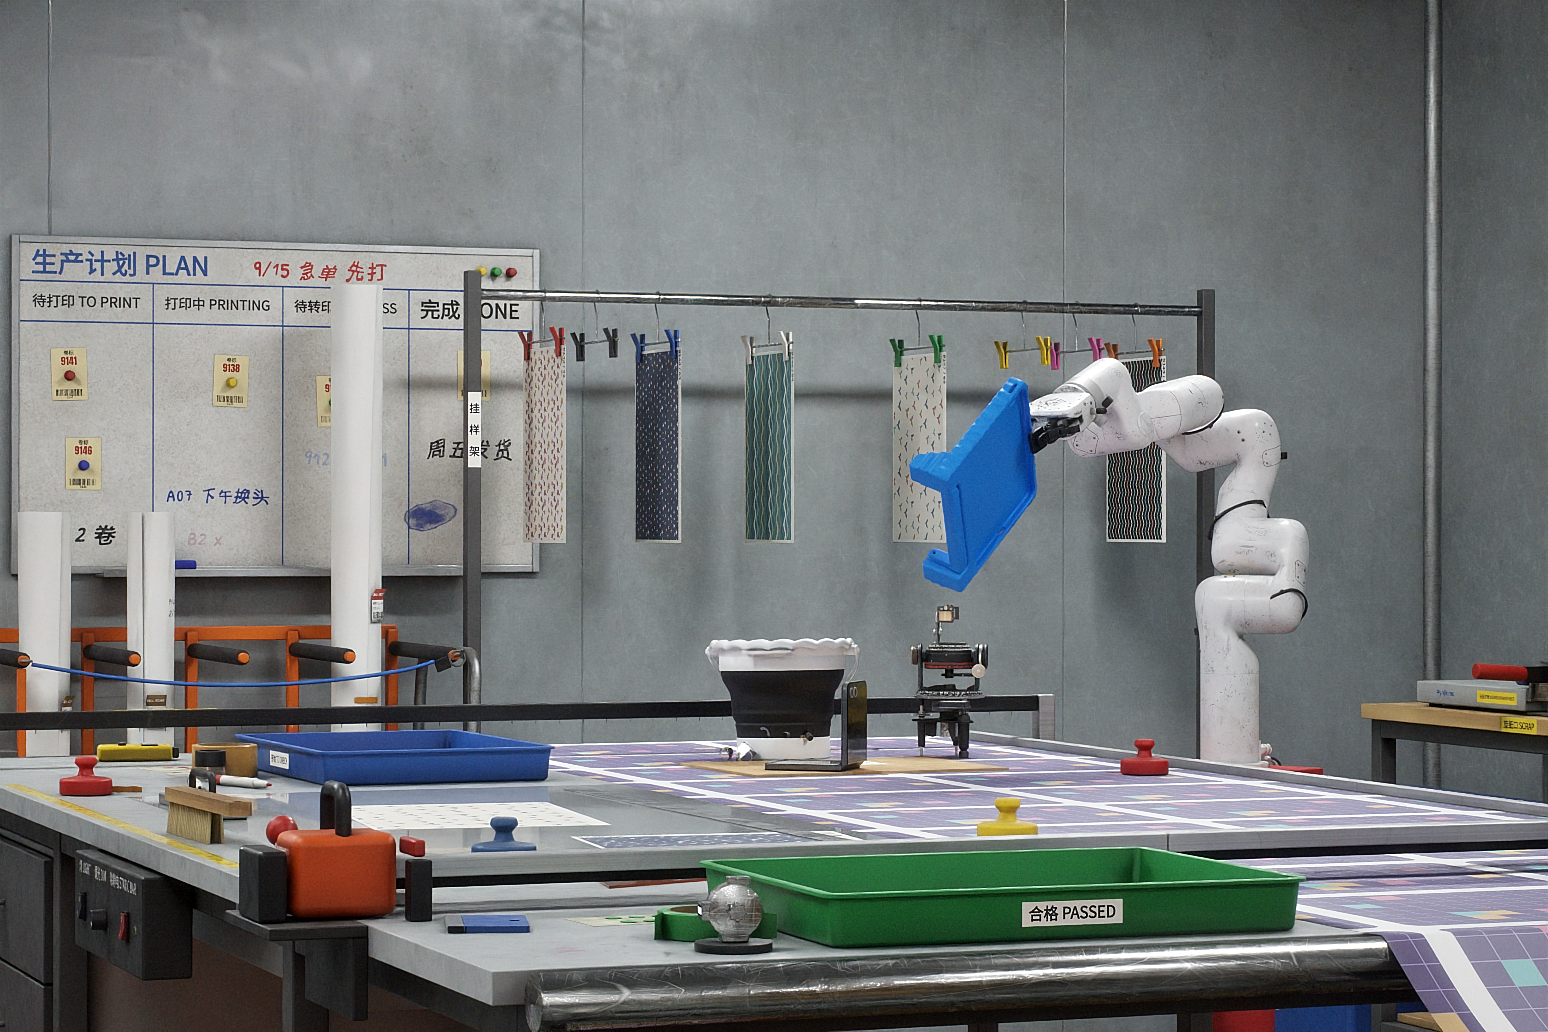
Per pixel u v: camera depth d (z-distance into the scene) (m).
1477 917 3.664
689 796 5.233
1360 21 9.237
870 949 3.383
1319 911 3.716
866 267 8.766
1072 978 3.360
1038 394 8.926
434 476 8.377
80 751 8.108
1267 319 9.146
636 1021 3.219
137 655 7.582
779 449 8.330
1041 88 8.927
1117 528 8.803
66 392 8.081
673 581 8.595
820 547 8.725
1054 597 8.941
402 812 4.942
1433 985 3.452
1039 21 8.925
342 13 8.315
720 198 8.635
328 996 3.660
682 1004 3.227
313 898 3.606
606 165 8.536
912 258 8.808
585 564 8.519
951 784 5.476
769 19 8.678
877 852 3.843
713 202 8.629
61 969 5.205
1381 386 9.260
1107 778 5.608
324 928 3.567
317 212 8.295
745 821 4.780
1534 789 8.902
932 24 8.826
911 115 8.807
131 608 7.930
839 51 8.741
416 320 8.362
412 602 8.373
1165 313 8.734
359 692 8.070
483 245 8.432
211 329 8.196
